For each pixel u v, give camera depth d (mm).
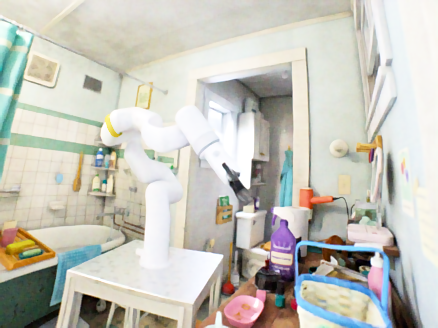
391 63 542
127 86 2642
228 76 1950
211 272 746
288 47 1667
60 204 1987
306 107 1484
